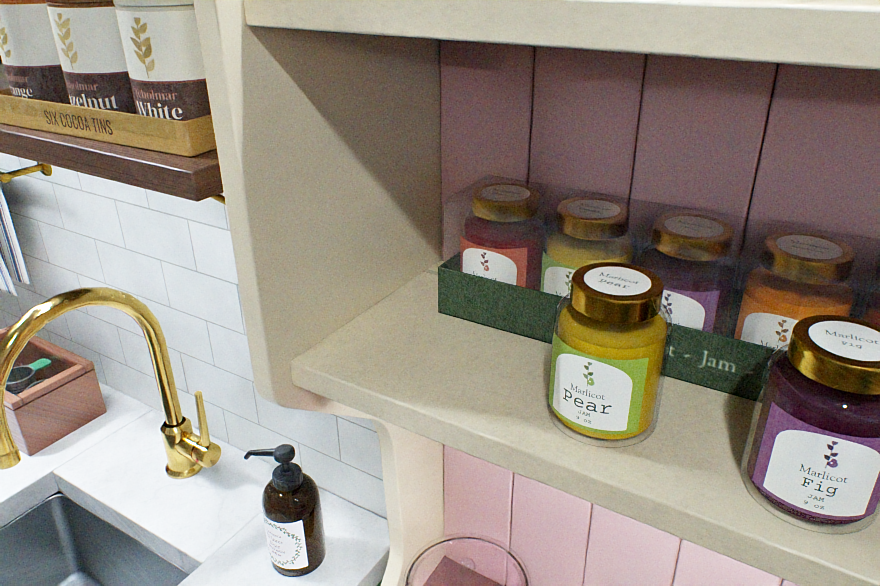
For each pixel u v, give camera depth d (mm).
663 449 429
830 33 262
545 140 577
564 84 549
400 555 777
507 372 507
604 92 535
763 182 499
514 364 516
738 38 279
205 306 947
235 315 918
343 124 513
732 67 481
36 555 1011
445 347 539
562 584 777
